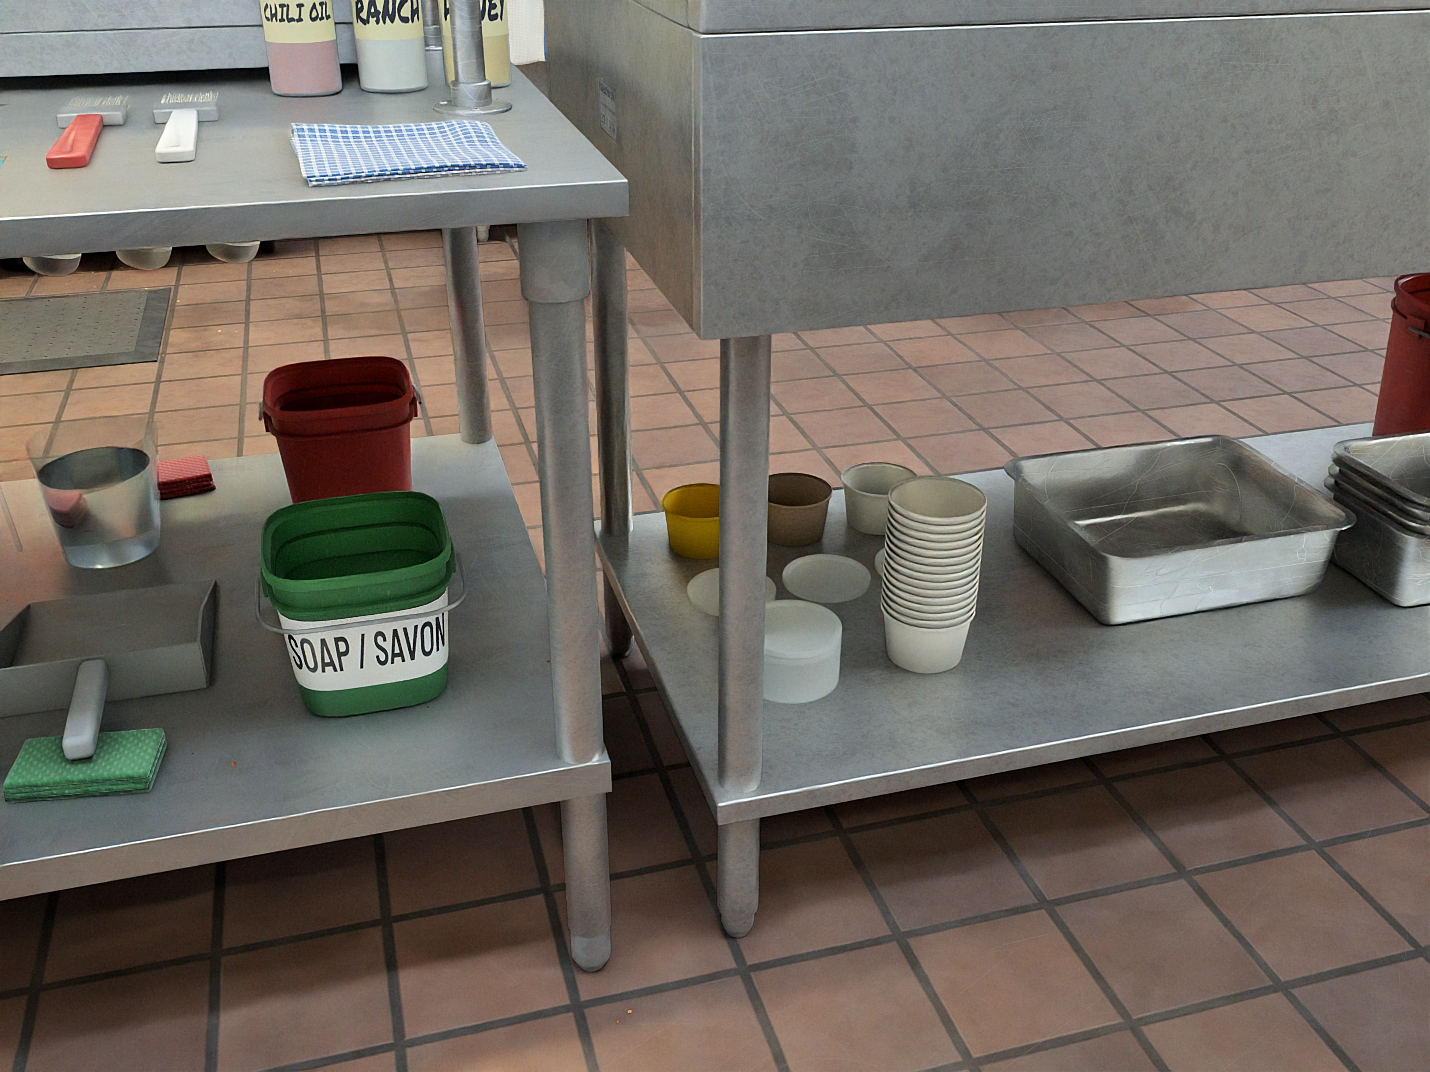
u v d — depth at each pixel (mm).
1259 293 3148
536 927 1331
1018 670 1406
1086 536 1457
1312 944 1318
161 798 1113
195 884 1382
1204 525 1692
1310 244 1093
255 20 1213
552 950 1304
